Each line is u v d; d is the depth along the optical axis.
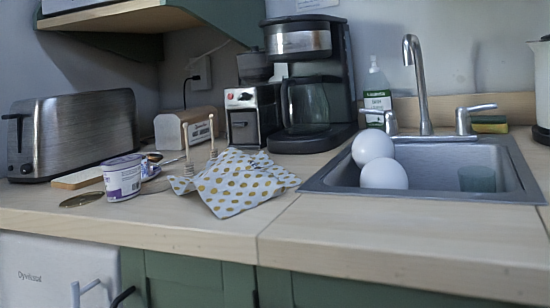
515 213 0.428
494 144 0.719
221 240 0.455
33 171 0.761
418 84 0.811
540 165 0.581
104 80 1.127
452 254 0.357
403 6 0.996
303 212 0.490
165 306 0.526
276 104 0.967
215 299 0.493
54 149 0.778
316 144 0.790
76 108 0.827
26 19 0.943
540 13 0.872
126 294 0.526
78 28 0.982
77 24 0.914
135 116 0.982
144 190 0.652
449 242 0.379
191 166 0.718
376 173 0.629
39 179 0.759
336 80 0.951
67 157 0.795
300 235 0.426
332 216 0.469
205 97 1.243
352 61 1.004
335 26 0.957
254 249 0.436
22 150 0.774
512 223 0.406
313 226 0.446
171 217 0.517
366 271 0.384
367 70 1.029
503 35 0.901
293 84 0.835
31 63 0.942
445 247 0.370
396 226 0.425
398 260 0.372
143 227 0.505
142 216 0.531
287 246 0.420
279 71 1.136
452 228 0.408
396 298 0.396
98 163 0.858
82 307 0.597
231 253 0.449
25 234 0.681
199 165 0.788
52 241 0.642
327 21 0.872
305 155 0.785
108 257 0.579
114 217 0.538
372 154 0.701
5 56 0.891
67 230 0.565
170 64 1.307
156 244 0.495
